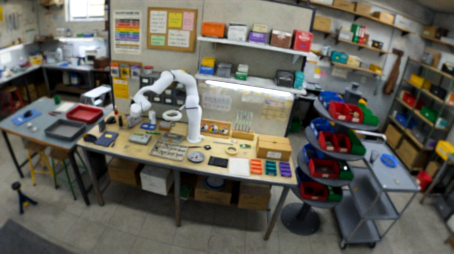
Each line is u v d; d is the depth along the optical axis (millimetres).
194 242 1830
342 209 2119
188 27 1748
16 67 3216
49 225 1631
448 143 2407
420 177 2532
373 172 1599
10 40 3126
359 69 3303
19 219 1560
